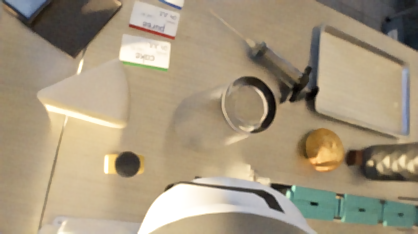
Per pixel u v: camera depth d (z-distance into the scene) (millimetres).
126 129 394
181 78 432
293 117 492
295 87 472
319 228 479
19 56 358
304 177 478
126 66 406
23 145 346
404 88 602
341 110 532
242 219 75
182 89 430
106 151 381
